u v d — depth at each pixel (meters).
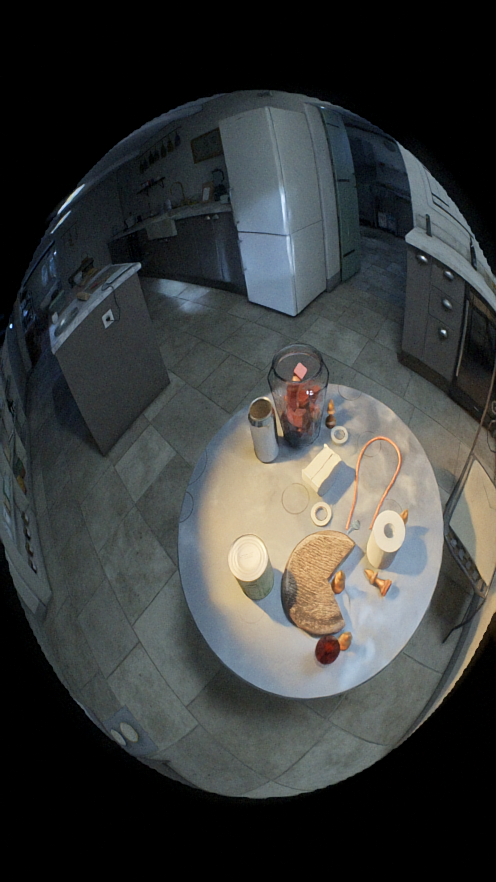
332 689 0.403
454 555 0.711
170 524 1.556
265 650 0.476
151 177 3.273
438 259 1.128
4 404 1.499
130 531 1.566
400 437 0.683
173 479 1.729
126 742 0.703
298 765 0.711
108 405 1.858
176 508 1.609
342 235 2.439
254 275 2.467
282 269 2.194
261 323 2.526
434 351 1.574
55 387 3.001
